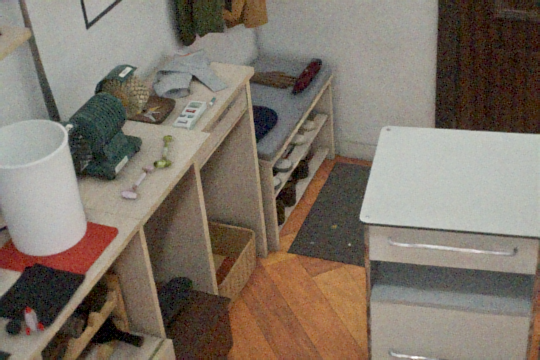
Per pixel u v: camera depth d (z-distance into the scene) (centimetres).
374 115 382.4
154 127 265.8
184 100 288.6
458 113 366.7
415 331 246.2
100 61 275.3
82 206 225.5
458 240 224.5
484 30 341.6
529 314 233.7
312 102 358.7
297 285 336.3
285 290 334.6
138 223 230.3
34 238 218.1
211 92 291.4
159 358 249.8
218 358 297.6
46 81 244.4
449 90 360.4
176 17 314.9
